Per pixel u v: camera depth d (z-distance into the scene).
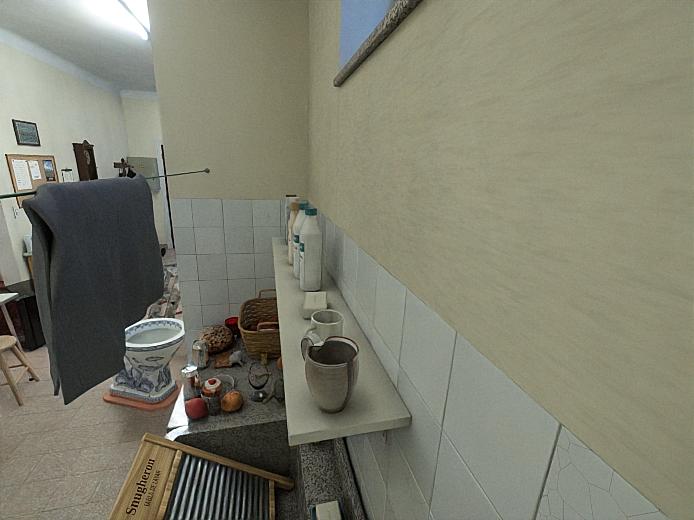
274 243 1.620
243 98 1.566
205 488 0.983
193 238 1.693
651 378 0.193
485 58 0.328
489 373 0.337
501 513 0.325
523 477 0.295
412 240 0.506
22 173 3.330
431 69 0.434
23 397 2.423
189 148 1.570
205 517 0.907
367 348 0.715
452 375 0.406
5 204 3.117
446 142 0.403
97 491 1.769
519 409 0.297
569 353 0.246
